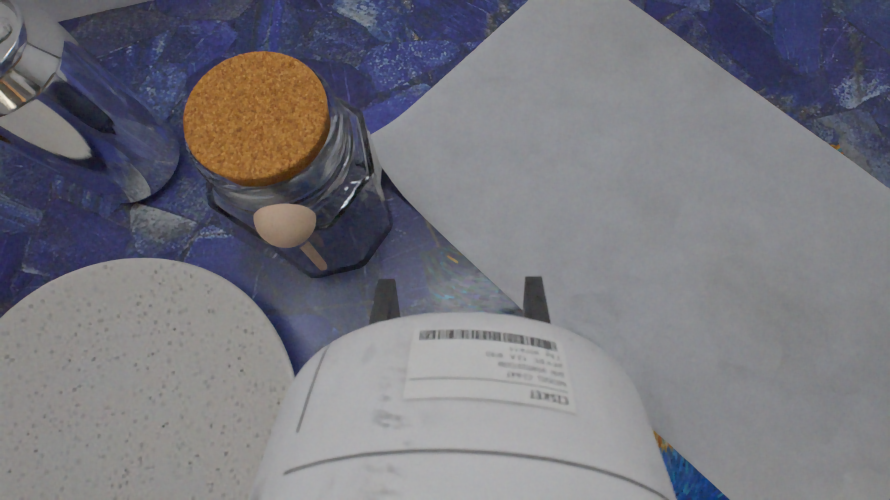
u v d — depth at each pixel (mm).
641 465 74
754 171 325
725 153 329
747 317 300
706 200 320
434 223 318
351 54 356
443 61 353
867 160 328
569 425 74
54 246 321
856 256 309
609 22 358
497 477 65
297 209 199
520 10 361
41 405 286
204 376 289
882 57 348
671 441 281
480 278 310
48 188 332
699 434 282
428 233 319
